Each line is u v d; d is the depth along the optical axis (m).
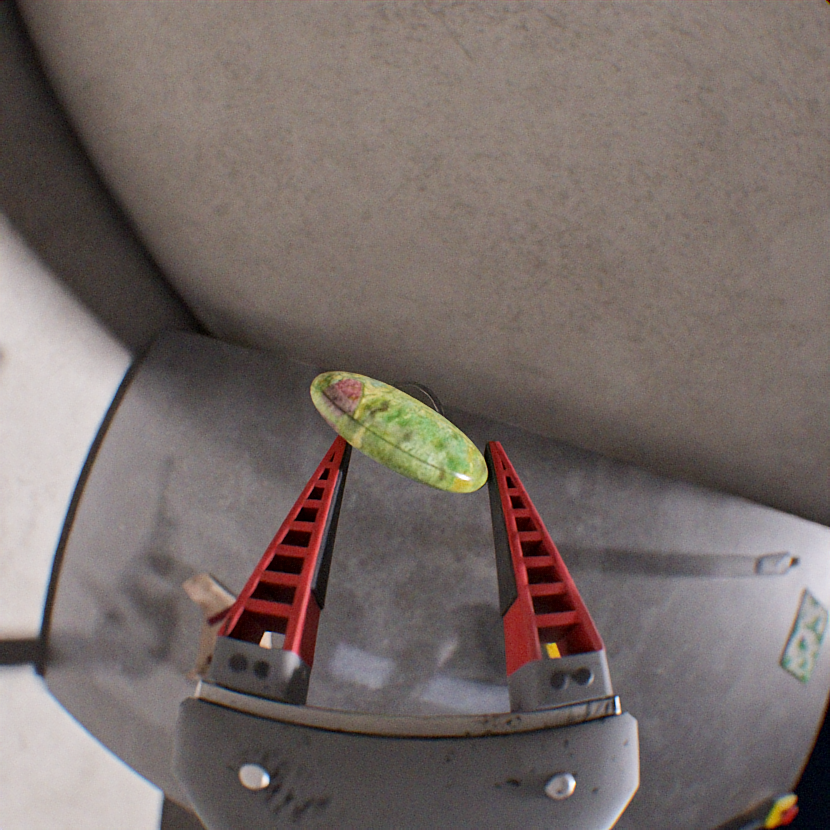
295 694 0.065
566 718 0.059
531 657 0.068
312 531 0.099
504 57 0.154
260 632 0.085
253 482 0.469
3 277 0.232
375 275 0.425
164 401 0.512
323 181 0.306
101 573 0.399
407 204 0.311
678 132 0.150
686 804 0.236
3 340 0.263
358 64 0.181
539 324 0.410
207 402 0.512
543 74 0.157
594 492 0.470
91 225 0.352
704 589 0.406
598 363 0.432
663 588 0.413
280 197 0.337
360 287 0.456
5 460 0.297
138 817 0.453
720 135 0.132
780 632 0.352
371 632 0.400
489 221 0.301
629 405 0.487
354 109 0.223
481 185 0.267
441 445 0.110
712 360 0.331
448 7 0.126
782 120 0.088
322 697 0.363
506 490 0.116
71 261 0.343
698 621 0.387
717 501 0.459
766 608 0.377
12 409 0.303
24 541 0.336
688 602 0.401
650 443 0.563
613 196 0.227
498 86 0.177
